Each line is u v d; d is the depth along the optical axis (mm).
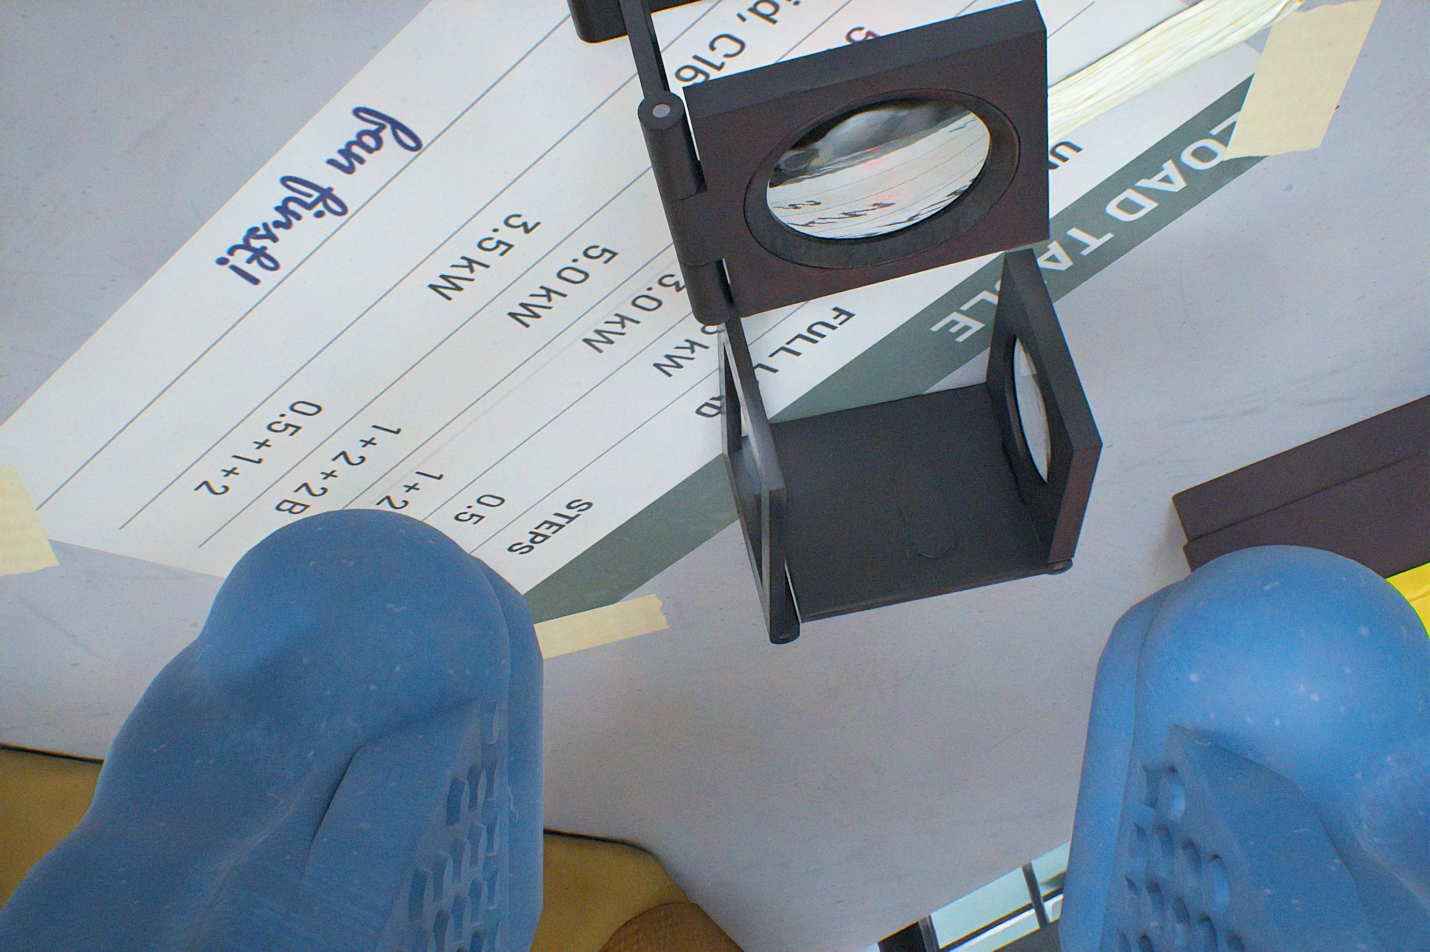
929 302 392
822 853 635
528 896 140
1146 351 424
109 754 125
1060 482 376
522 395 390
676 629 486
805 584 399
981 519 405
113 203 322
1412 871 119
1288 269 409
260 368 366
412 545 127
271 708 124
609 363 387
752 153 251
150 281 339
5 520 388
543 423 400
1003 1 325
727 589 475
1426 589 446
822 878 655
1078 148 361
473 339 372
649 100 245
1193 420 453
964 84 248
